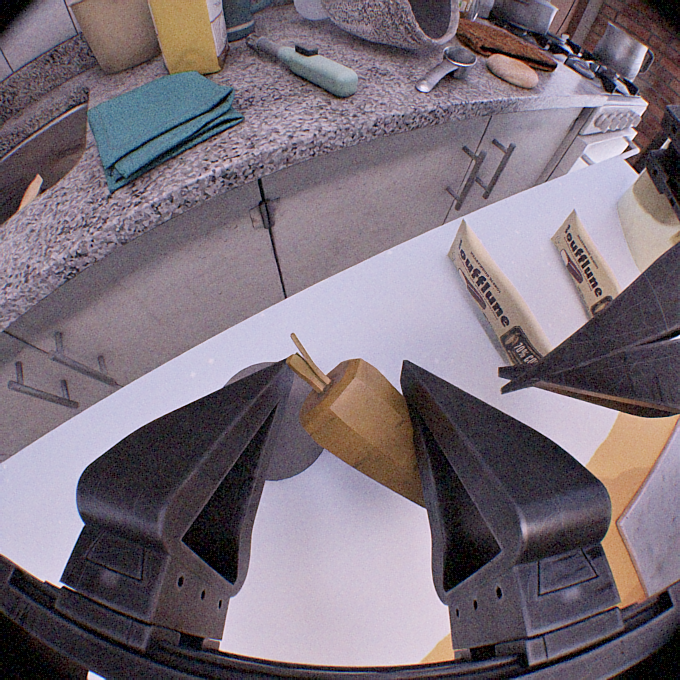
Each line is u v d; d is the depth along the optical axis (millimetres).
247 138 250
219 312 485
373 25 306
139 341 417
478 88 322
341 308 288
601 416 257
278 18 423
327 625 184
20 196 400
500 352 279
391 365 270
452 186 538
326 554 209
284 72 308
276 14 438
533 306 300
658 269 52
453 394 80
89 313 310
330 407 90
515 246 329
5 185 359
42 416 390
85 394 429
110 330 358
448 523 69
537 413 257
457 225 334
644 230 316
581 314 300
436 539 70
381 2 261
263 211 348
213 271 395
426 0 312
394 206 500
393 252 314
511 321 244
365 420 91
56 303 263
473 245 254
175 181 227
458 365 272
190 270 367
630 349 56
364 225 504
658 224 287
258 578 198
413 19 269
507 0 483
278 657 169
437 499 74
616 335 59
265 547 208
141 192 223
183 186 227
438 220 633
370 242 564
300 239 445
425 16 333
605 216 372
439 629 183
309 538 214
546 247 333
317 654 172
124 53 312
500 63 330
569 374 67
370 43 364
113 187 220
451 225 333
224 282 429
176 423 61
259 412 79
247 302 509
